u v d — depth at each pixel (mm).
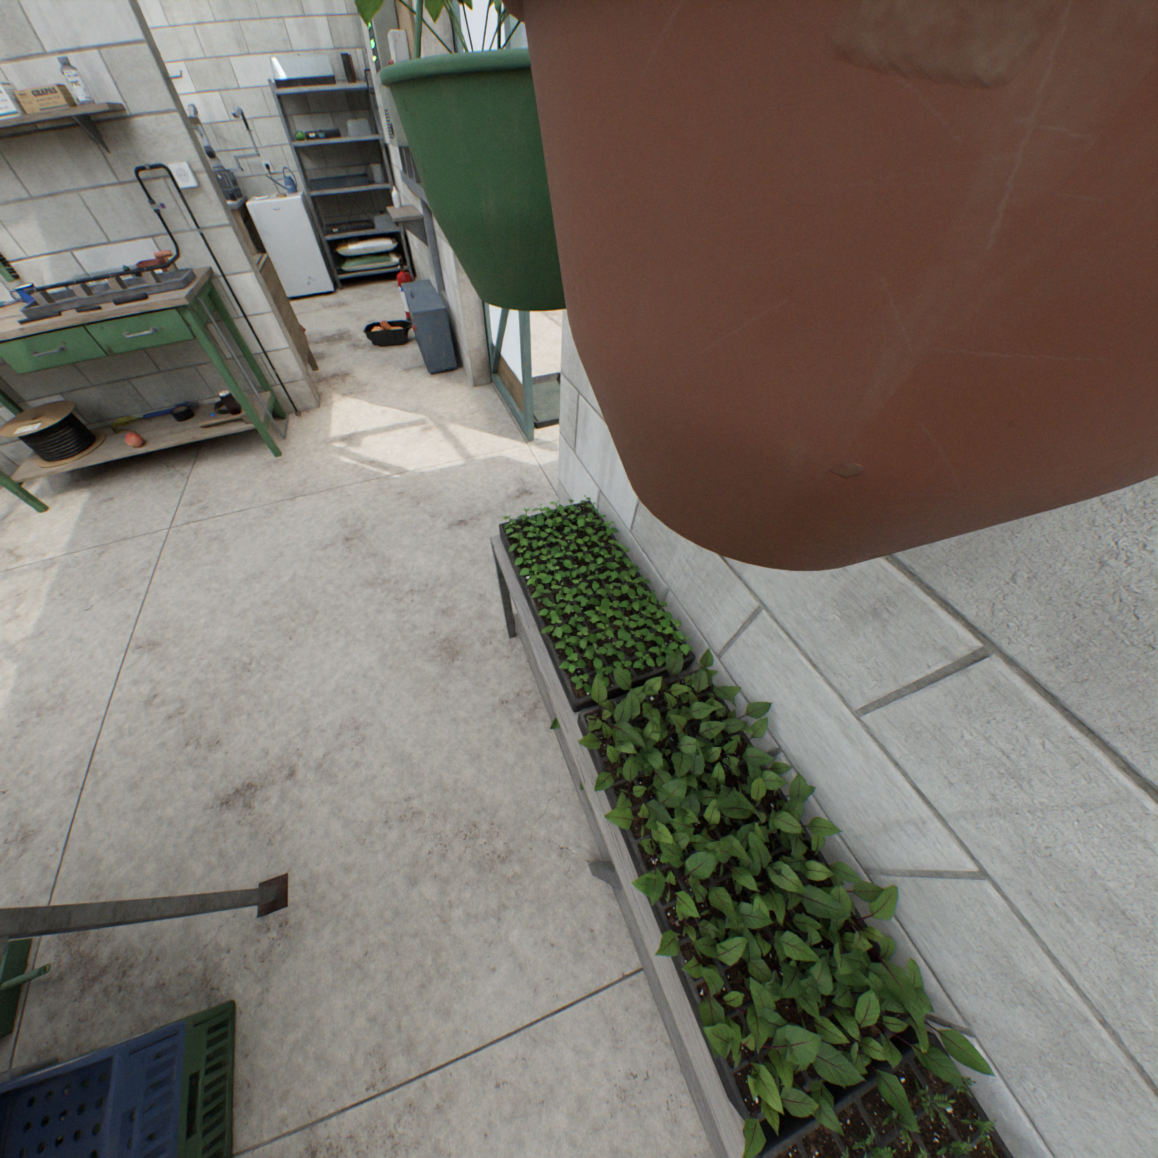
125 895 1004
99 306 1531
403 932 965
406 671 1415
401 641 1492
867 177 53
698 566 744
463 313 2383
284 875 1036
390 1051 833
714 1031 409
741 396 90
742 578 636
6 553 1837
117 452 2014
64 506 2055
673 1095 788
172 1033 710
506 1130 760
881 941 465
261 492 2078
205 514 1977
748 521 134
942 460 81
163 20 2817
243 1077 802
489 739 1262
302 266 3977
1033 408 66
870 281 61
